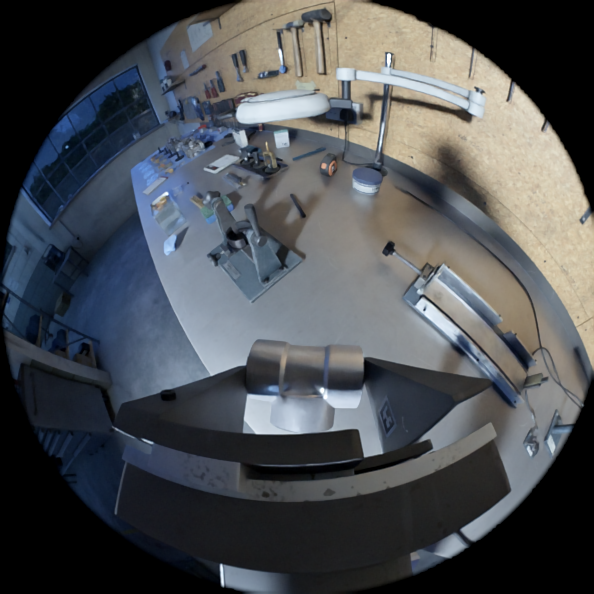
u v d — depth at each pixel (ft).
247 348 1.198
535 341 0.916
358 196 1.766
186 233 1.751
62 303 4.984
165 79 2.581
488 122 0.673
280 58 1.362
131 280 5.469
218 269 1.493
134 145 5.254
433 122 1.118
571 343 0.717
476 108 0.480
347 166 2.063
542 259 0.939
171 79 2.883
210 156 2.695
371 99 1.359
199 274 1.491
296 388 0.381
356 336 1.178
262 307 1.316
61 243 4.598
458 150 1.147
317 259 1.452
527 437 0.546
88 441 1.958
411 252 1.424
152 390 3.768
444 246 1.434
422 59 0.590
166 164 3.024
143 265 5.703
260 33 0.969
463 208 1.590
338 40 0.815
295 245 1.528
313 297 1.318
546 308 1.011
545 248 0.858
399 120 1.372
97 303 5.239
